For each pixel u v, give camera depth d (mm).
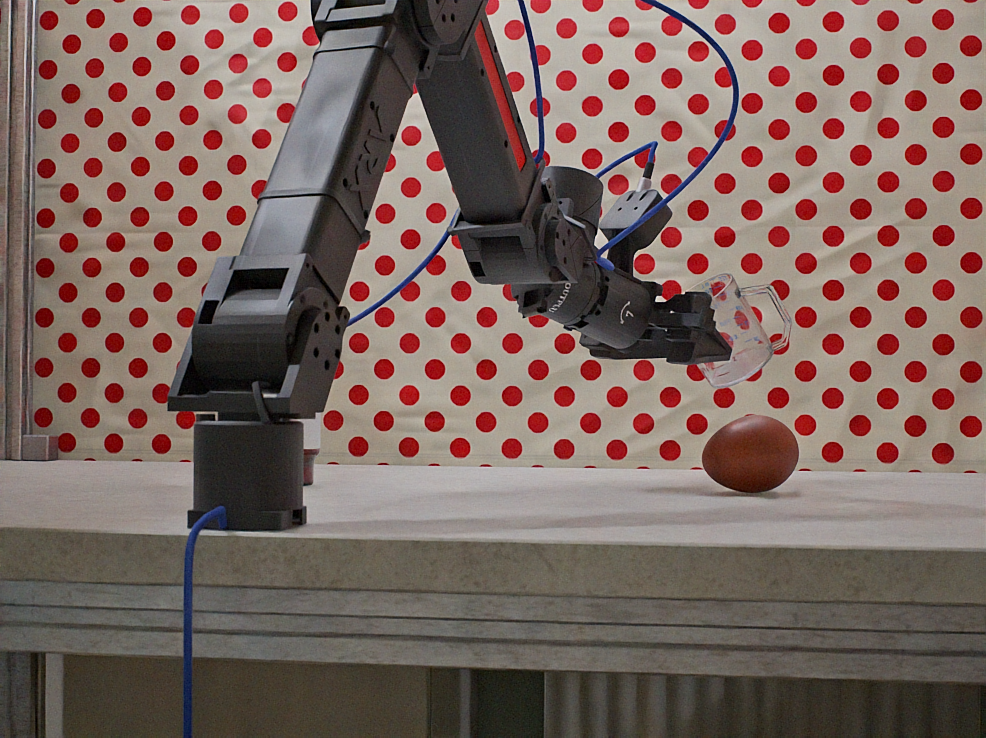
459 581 863
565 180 1321
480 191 1211
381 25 1030
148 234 1740
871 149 1622
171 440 1733
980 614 831
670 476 1510
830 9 1630
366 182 998
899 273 1616
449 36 1064
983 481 1450
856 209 1623
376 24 1032
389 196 1699
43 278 1758
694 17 1651
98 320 1748
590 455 1662
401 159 1697
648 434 1653
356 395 1702
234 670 1769
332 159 976
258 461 898
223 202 1727
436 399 1688
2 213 1735
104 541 895
